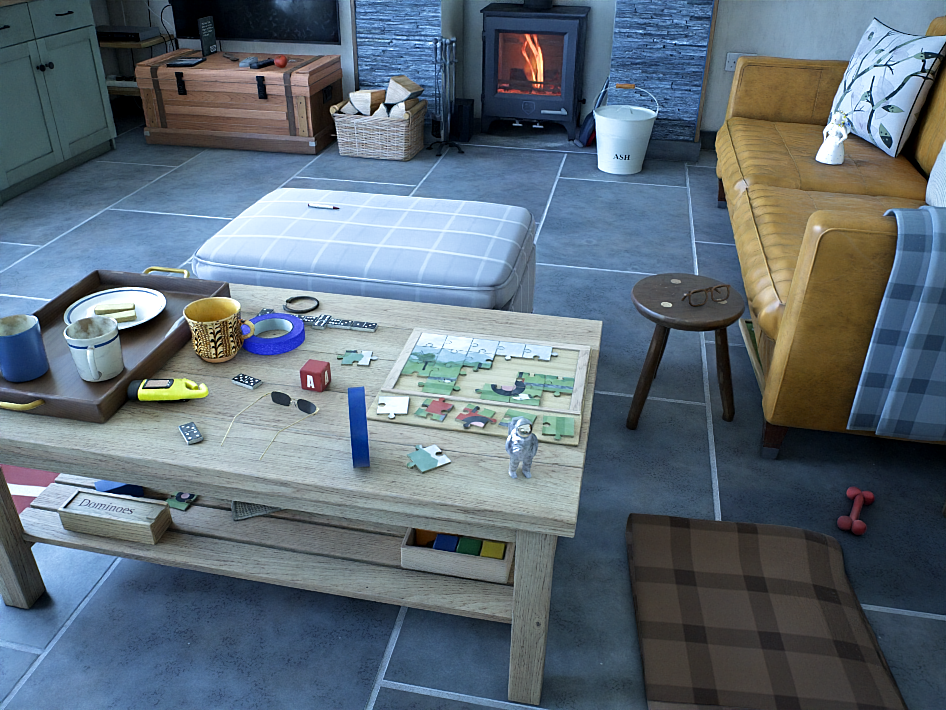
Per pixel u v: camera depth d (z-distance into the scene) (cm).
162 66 403.0
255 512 153.1
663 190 367.4
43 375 138.8
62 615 150.8
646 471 190.8
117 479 129.6
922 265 156.1
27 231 316.5
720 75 406.7
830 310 167.9
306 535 148.5
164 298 160.5
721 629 147.6
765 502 181.6
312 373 134.8
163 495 157.5
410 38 403.8
